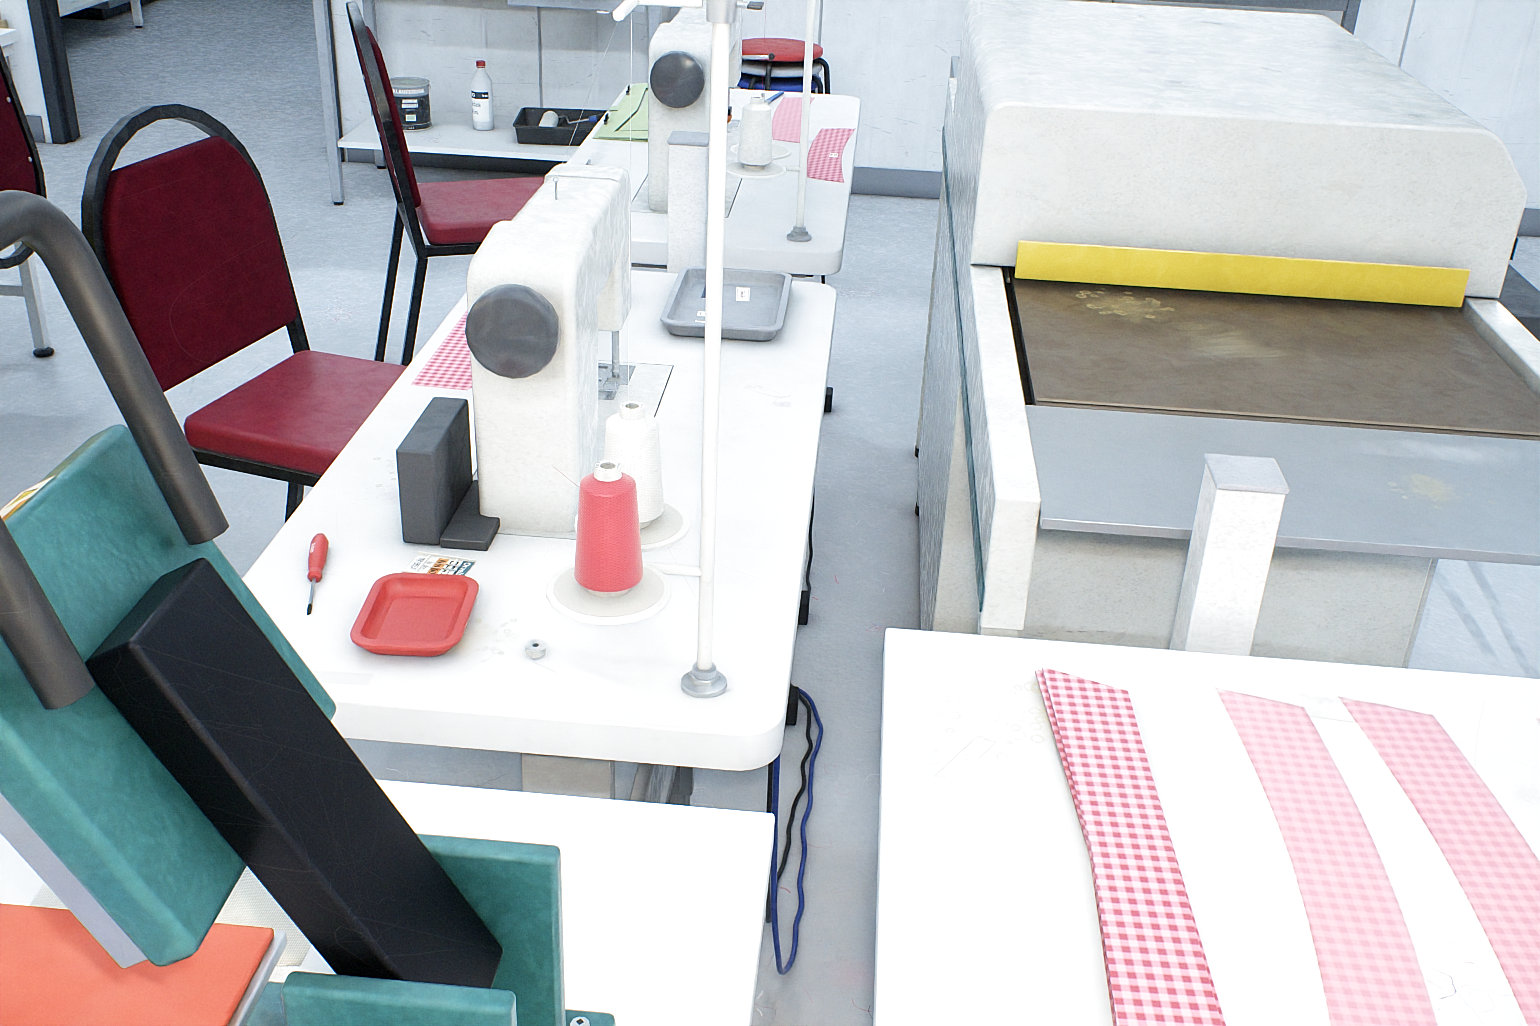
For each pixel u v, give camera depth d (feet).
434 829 3.665
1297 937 3.455
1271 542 4.446
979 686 4.308
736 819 3.744
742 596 4.951
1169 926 3.420
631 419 4.286
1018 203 6.756
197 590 2.296
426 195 11.980
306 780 2.357
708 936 3.381
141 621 2.187
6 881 3.445
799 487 5.672
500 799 3.775
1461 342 6.403
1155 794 3.844
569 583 4.140
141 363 2.313
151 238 7.916
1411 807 3.897
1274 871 3.654
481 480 5.226
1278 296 6.836
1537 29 16.845
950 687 4.297
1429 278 6.659
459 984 2.514
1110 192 6.700
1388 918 3.515
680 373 6.606
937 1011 3.212
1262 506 4.395
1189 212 6.711
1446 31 16.933
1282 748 4.093
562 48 17.824
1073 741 4.032
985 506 5.193
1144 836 3.696
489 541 5.157
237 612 2.363
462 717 4.332
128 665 2.140
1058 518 4.804
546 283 4.867
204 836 2.249
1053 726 4.106
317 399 8.411
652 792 6.082
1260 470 4.456
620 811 3.753
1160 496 4.973
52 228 2.180
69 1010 2.726
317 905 2.321
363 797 2.474
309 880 2.299
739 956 3.331
